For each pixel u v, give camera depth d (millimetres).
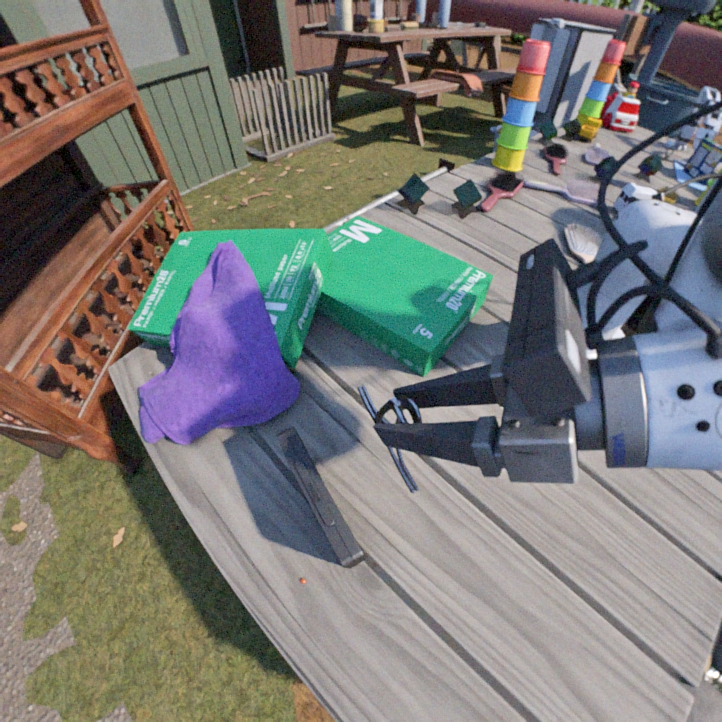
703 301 165
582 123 1173
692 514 360
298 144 2282
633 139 1198
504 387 227
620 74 3265
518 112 774
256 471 422
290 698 634
